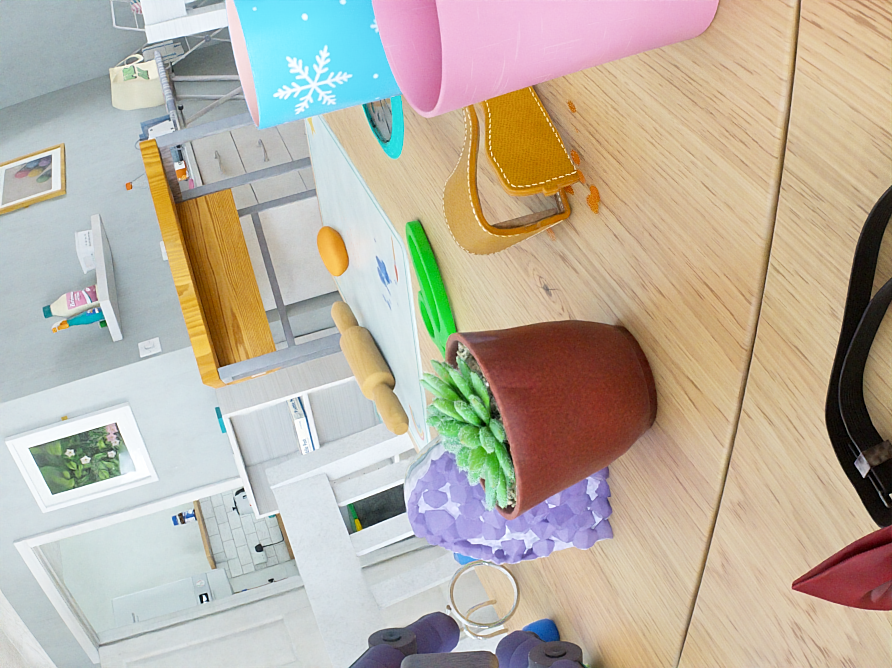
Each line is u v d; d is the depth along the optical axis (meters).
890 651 0.283
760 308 0.326
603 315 0.461
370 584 4.635
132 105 4.533
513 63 0.270
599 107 0.398
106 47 5.502
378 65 0.564
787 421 0.323
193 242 2.379
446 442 0.425
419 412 0.993
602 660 0.618
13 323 3.722
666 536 0.458
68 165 4.727
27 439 3.462
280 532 5.846
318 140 1.126
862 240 0.242
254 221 2.843
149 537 5.871
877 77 0.226
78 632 4.255
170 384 3.591
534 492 0.405
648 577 0.496
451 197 0.490
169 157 1.916
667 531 0.455
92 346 3.565
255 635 4.441
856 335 0.255
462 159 0.469
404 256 0.847
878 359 0.262
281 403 3.800
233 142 3.714
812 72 0.253
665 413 0.422
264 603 4.579
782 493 0.338
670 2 0.277
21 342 3.620
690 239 0.357
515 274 0.573
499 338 0.417
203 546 5.798
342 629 1.098
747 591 0.385
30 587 3.983
